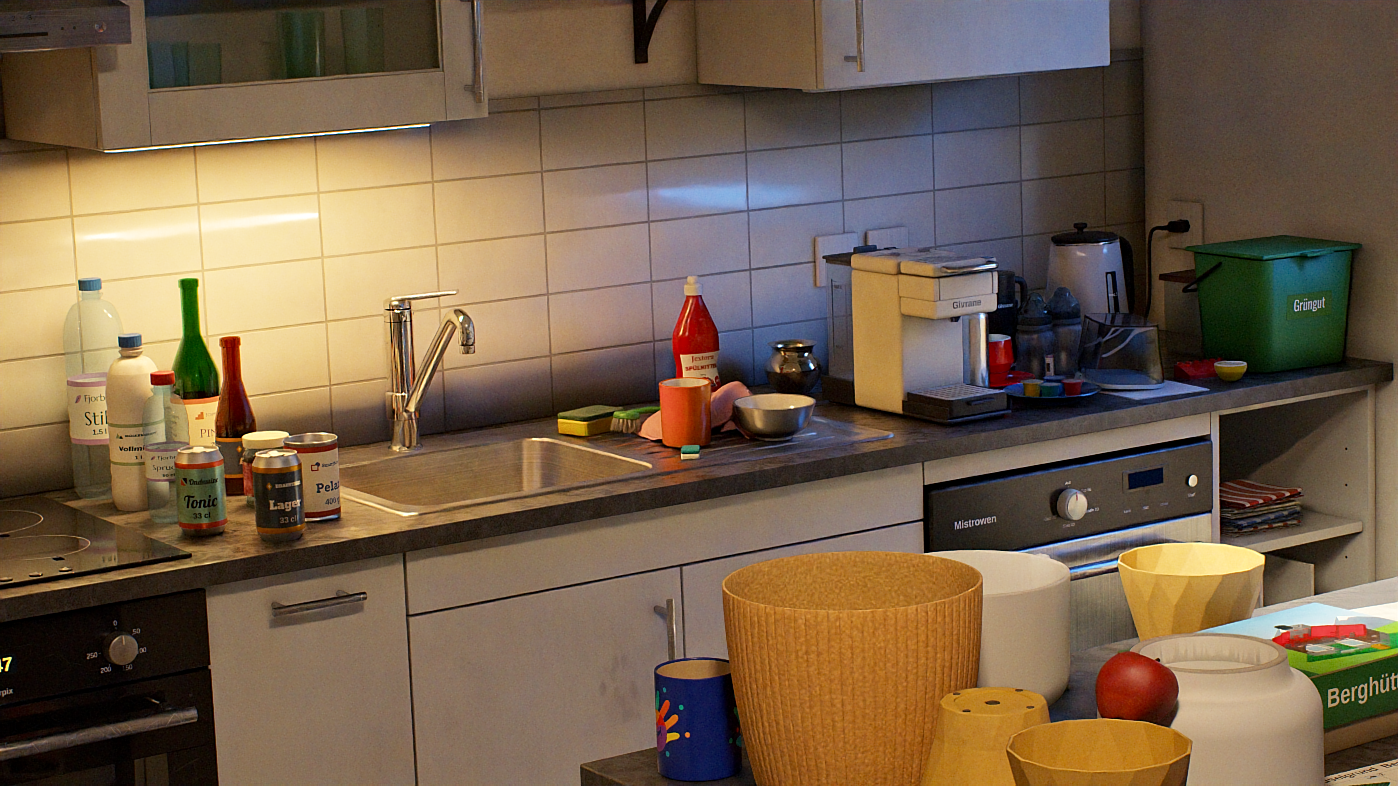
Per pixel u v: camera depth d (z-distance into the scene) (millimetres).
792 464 4307
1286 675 2555
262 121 4060
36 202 4248
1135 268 5465
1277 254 4883
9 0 3725
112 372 4126
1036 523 4624
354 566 3960
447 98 4218
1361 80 4980
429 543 3975
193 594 3809
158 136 3976
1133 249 5457
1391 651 2836
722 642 4320
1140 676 2476
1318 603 3033
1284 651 2576
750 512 4321
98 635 3741
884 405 4681
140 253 4348
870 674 2604
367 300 4569
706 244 4916
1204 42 5281
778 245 5000
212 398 4311
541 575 4130
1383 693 2823
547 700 4160
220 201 4410
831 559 2825
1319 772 2556
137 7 3937
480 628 4083
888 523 4470
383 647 4000
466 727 4089
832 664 2604
